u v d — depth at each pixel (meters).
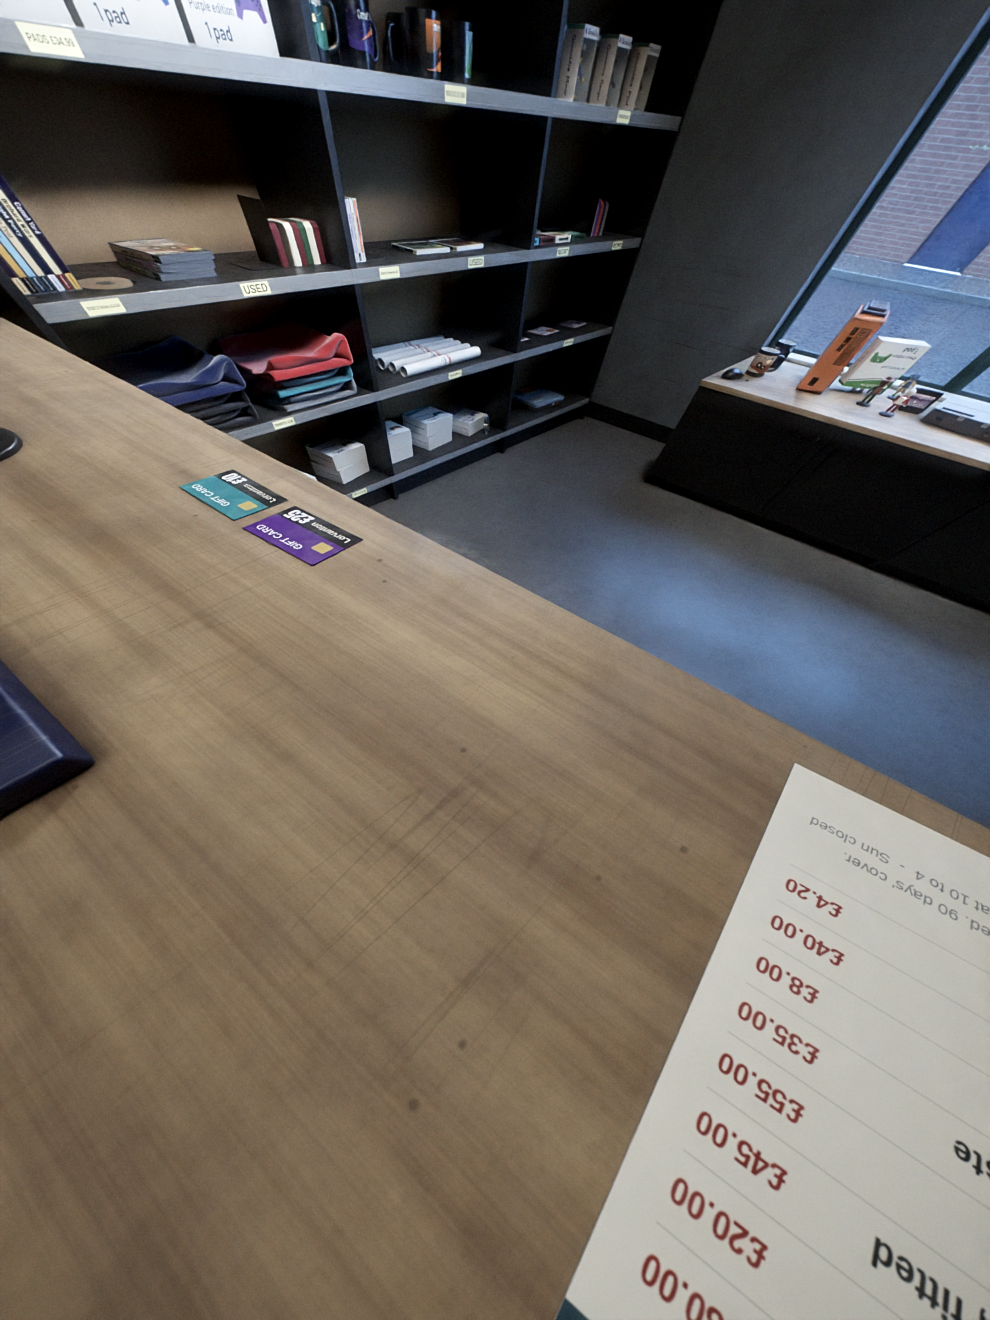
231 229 1.024
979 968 0.173
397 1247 0.121
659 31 1.251
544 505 1.841
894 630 1.504
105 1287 0.114
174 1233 0.120
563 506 1.847
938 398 1.393
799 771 0.222
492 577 0.299
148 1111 0.134
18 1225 0.119
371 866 0.181
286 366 1.112
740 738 0.232
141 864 0.176
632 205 1.580
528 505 1.833
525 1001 0.157
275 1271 0.117
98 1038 0.143
